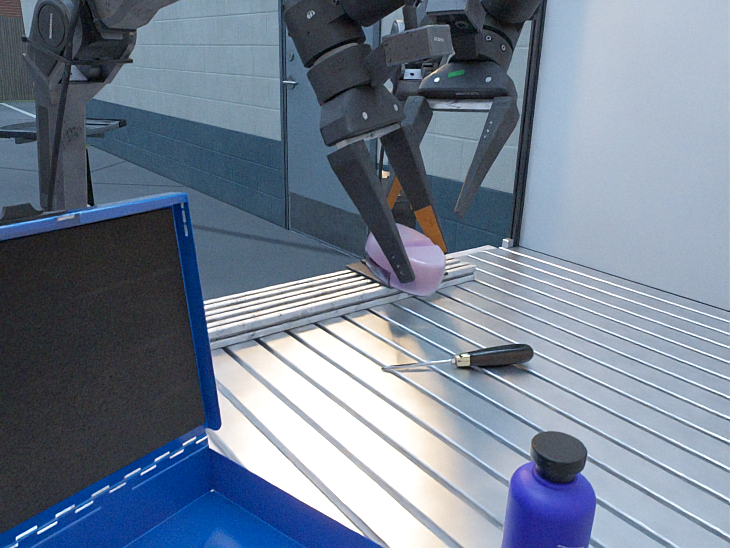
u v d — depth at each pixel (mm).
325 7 494
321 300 1013
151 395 525
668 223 1146
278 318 949
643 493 619
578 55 1230
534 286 1183
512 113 582
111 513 514
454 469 648
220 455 580
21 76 13972
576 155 1275
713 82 1040
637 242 1203
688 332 997
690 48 1059
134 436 516
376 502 597
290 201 4240
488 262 1319
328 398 776
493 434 716
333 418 734
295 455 665
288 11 507
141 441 521
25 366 438
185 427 557
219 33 4595
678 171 1114
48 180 724
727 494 621
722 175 1055
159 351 526
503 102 580
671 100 1101
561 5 1239
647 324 1023
